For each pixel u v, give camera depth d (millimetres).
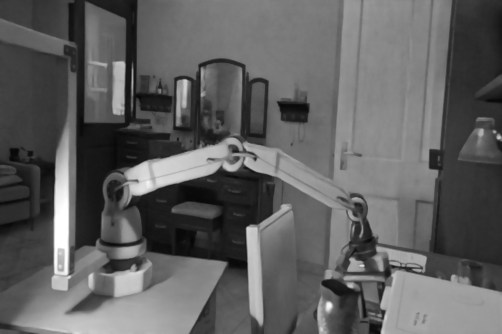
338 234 2792
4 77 5196
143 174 1107
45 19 5402
